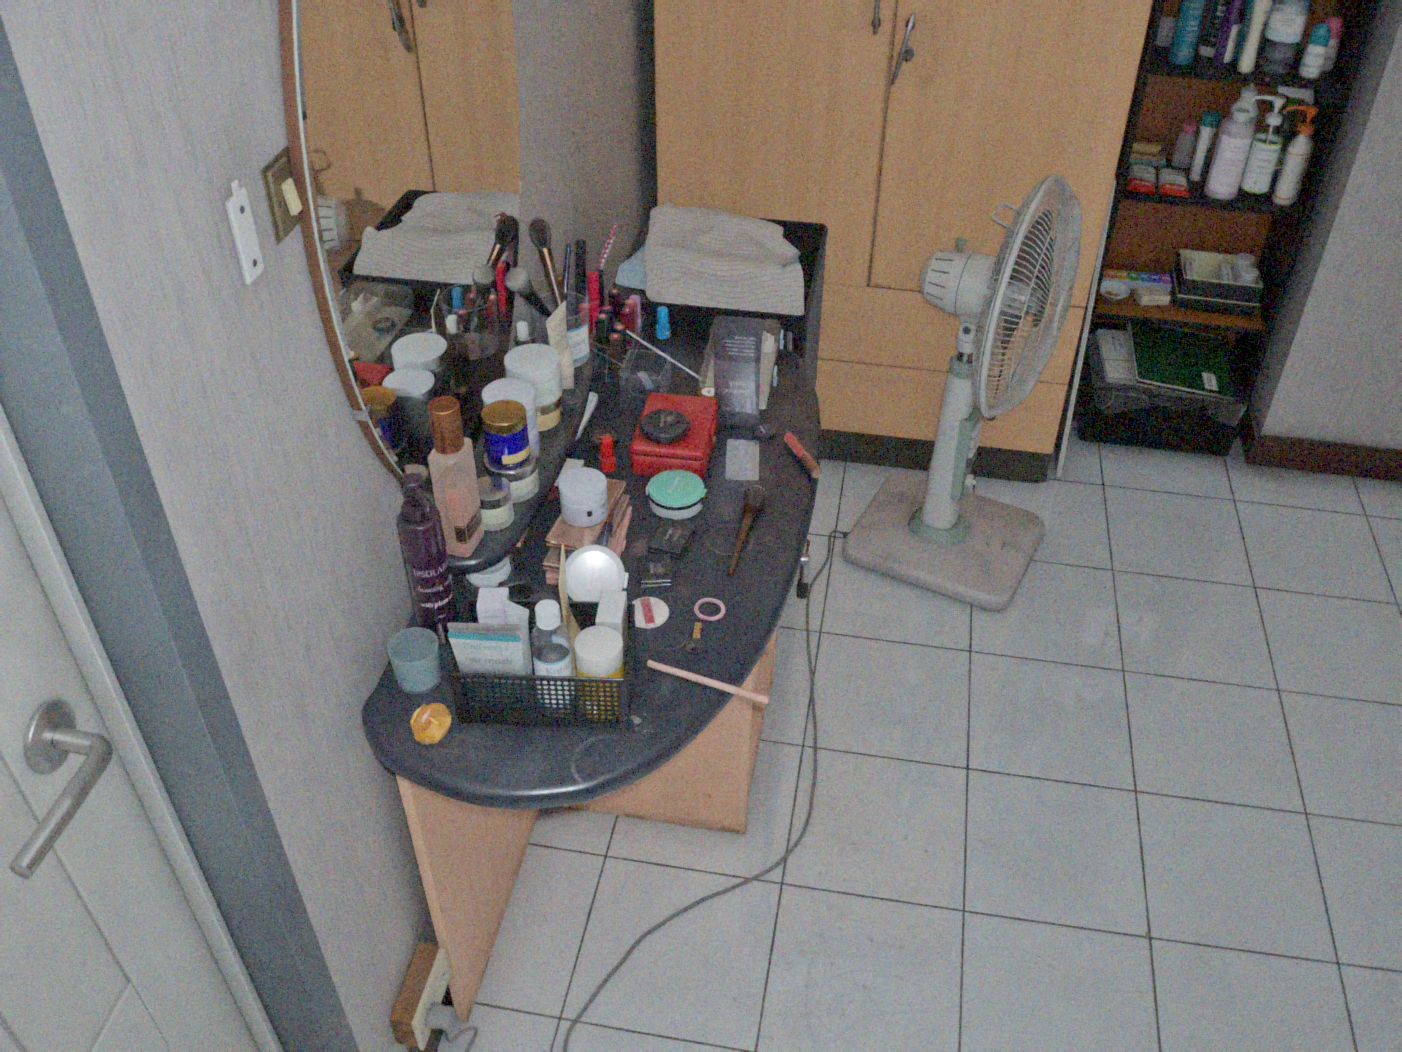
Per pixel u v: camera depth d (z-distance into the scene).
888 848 2.110
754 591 1.547
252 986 1.366
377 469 1.396
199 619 1.038
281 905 1.260
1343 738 2.294
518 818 2.025
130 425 0.908
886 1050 1.832
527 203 1.831
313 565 1.261
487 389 1.565
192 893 1.239
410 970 1.697
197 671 1.045
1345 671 2.426
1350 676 2.416
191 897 1.244
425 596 1.421
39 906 1.018
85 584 0.974
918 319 2.655
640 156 2.556
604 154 2.254
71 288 0.821
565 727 1.377
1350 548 2.712
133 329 0.906
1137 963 1.941
